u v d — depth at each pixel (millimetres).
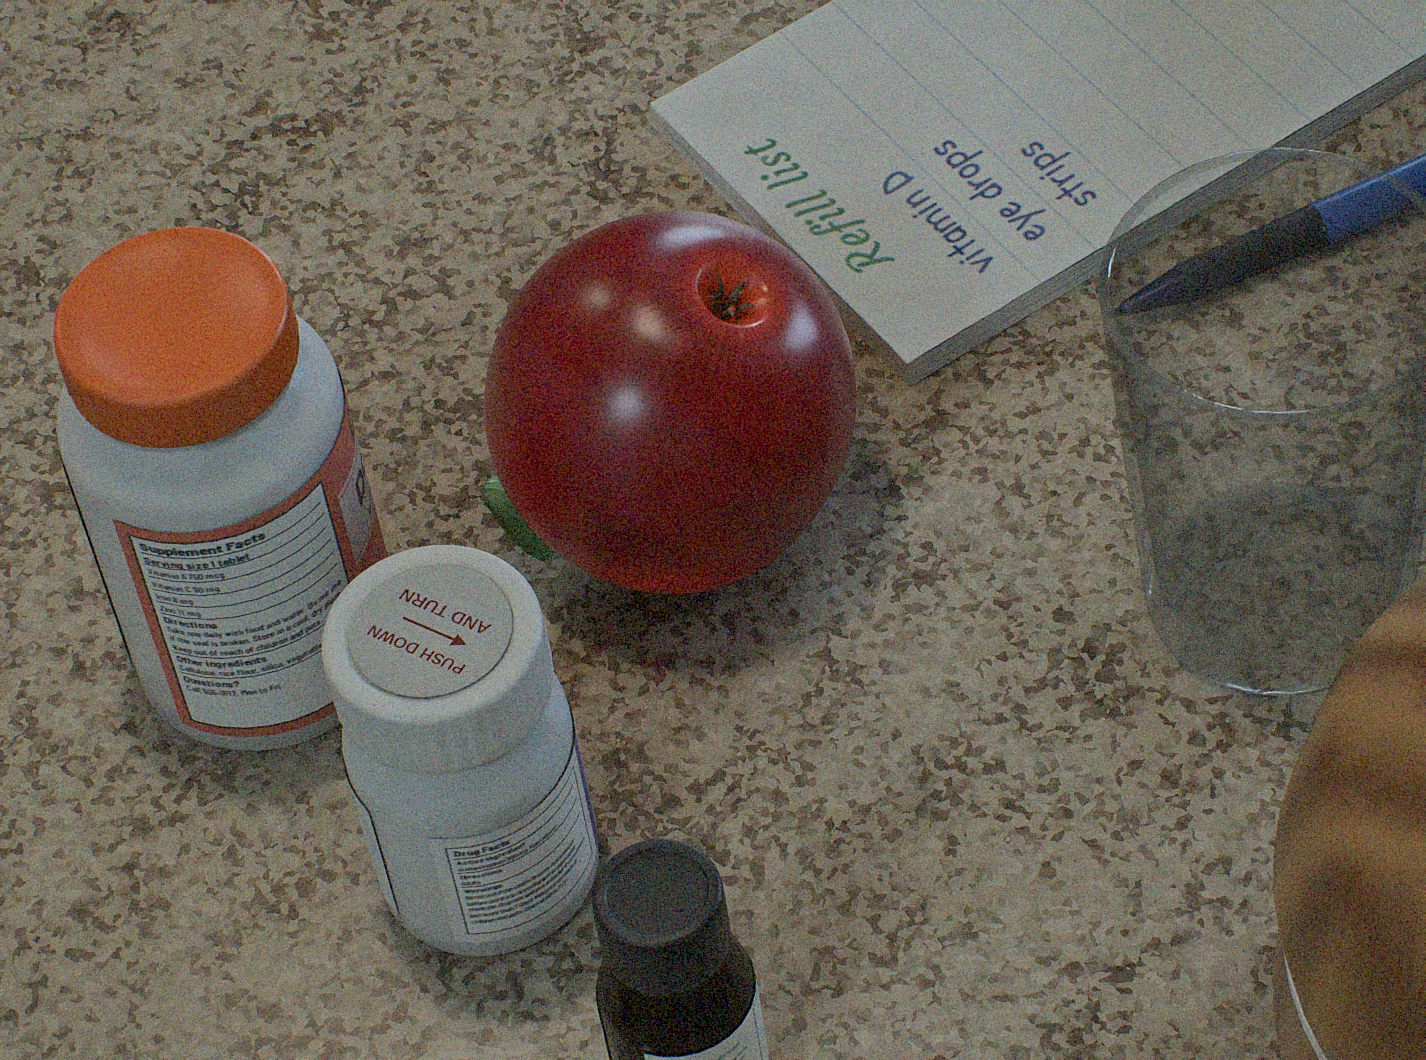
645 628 857
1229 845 809
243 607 808
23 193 954
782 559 865
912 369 887
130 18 987
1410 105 927
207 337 778
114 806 843
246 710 833
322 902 823
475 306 918
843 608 855
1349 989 690
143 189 951
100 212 948
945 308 893
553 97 956
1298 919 705
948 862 813
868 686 842
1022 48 940
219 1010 809
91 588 879
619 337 811
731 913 811
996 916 804
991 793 823
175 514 786
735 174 925
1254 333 890
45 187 955
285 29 979
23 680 865
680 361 808
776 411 814
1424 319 888
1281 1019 740
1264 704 829
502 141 949
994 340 896
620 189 936
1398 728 683
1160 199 907
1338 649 836
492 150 948
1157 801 817
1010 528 864
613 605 862
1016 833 816
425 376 907
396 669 758
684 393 808
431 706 752
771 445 815
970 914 805
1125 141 919
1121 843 812
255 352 774
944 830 818
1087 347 892
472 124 953
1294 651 837
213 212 944
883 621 852
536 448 821
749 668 848
